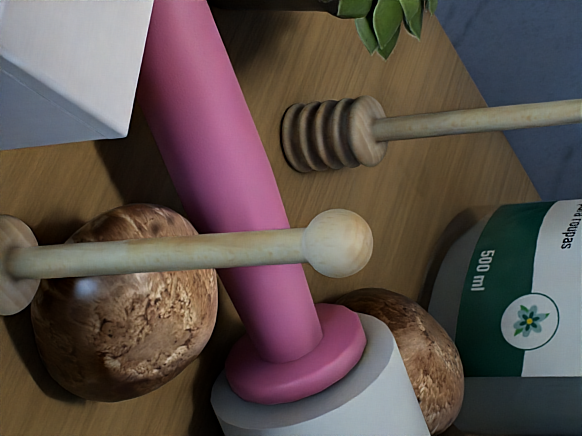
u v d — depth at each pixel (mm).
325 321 419
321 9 421
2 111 290
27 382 367
